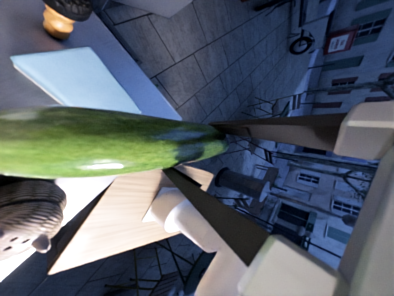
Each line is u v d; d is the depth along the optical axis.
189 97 1.472
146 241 0.399
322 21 2.829
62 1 0.094
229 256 0.242
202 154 0.064
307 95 9.301
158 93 0.246
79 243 0.265
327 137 0.051
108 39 0.175
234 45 1.820
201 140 0.060
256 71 2.519
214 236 0.276
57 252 0.261
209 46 1.495
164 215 0.334
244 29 1.891
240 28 1.821
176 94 1.337
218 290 0.209
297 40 3.333
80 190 0.196
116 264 1.340
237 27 1.770
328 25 2.842
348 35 2.795
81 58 0.137
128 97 0.178
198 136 0.060
